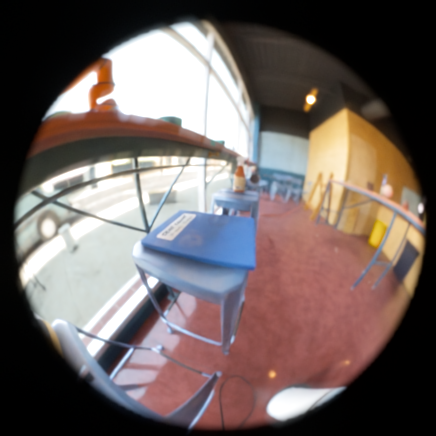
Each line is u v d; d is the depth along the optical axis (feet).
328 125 5.963
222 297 0.635
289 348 1.463
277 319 2.226
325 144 7.586
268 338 1.816
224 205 2.567
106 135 0.373
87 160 0.328
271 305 2.618
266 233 5.973
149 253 0.877
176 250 0.850
